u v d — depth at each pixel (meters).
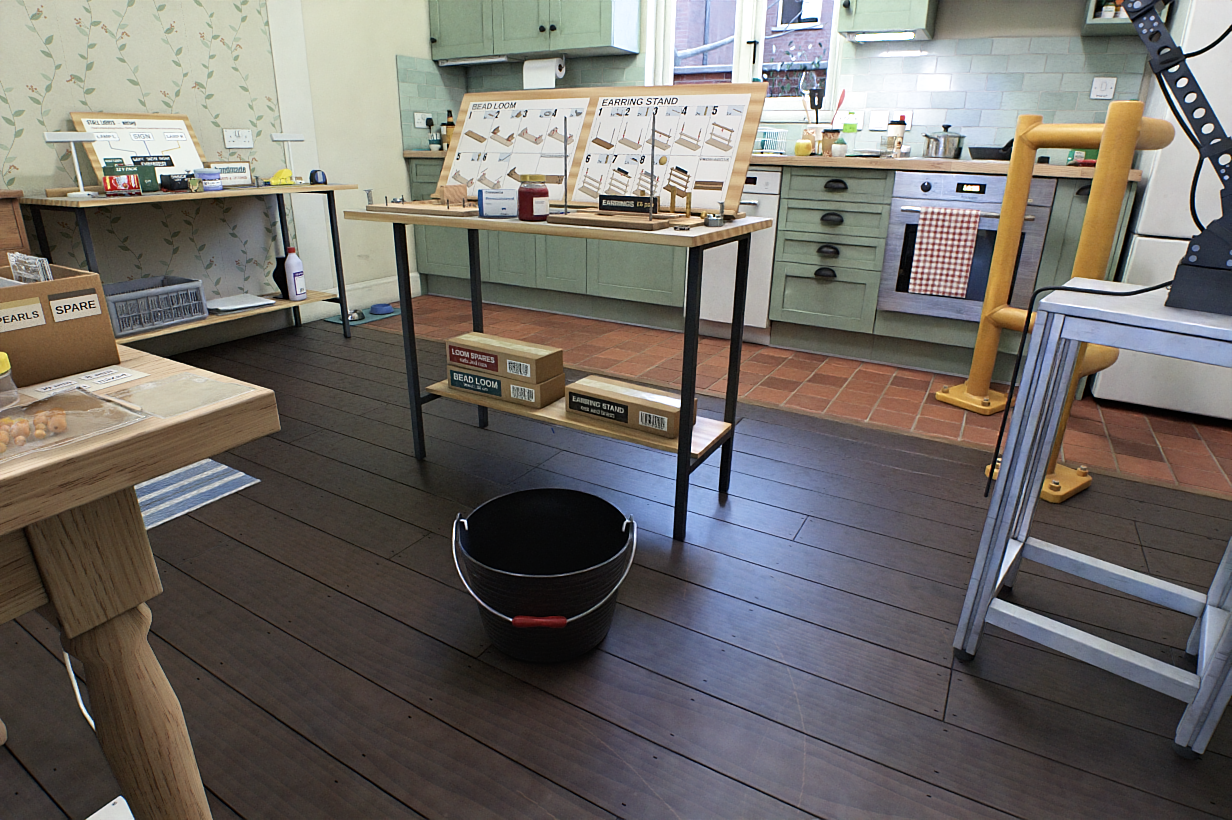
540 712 1.155
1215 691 1.007
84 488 0.371
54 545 0.426
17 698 1.137
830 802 0.992
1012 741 1.096
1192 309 1.001
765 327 3.289
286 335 3.465
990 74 2.969
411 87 4.030
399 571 1.537
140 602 0.483
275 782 1.007
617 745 1.092
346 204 3.814
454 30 3.985
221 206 3.195
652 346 3.356
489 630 1.281
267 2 3.165
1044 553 1.404
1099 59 2.749
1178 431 2.397
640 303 3.689
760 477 2.014
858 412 2.533
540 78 3.860
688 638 1.339
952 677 1.238
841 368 3.055
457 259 4.189
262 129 3.291
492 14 3.820
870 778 1.032
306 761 1.046
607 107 1.743
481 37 3.907
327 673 1.229
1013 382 1.212
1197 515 1.813
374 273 4.090
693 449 1.677
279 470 2.009
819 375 2.952
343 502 1.833
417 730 1.112
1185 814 0.955
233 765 1.032
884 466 2.095
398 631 1.345
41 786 0.979
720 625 1.379
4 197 2.121
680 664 1.270
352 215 1.730
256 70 3.199
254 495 1.860
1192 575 1.542
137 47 2.732
